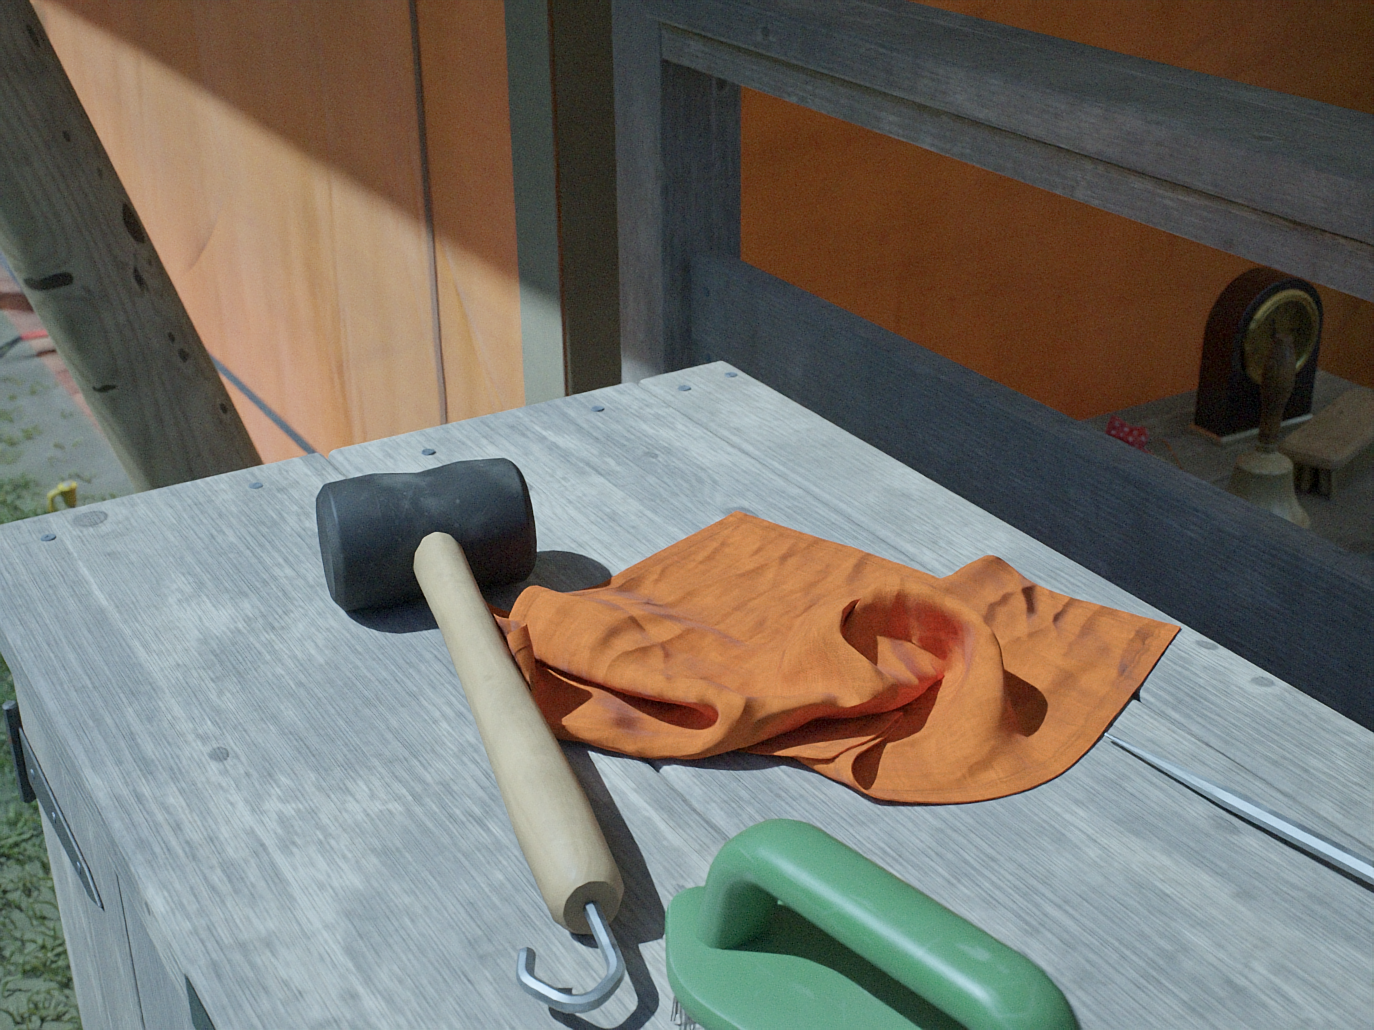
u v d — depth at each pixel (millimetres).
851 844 671
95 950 907
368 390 1971
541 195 1480
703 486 954
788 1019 533
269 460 2382
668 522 916
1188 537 965
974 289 1723
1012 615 808
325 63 1851
